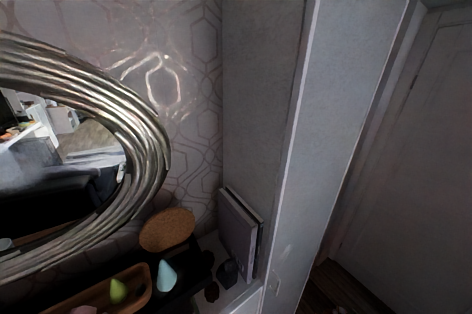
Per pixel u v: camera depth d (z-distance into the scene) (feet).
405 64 3.256
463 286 3.266
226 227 2.119
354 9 1.065
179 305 1.568
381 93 3.196
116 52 1.248
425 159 3.337
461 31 2.696
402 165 3.648
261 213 1.694
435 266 3.544
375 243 4.434
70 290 1.473
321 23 0.950
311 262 2.867
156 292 1.474
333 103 1.345
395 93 3.460
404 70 3.283
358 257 4.898
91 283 1.525
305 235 2.163
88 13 1.102
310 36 0.930
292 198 1.561
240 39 1.405
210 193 2.309
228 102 1.779
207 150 2.021
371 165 4.088
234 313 1.802
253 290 1.910
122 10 1.184
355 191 4.527
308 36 0.929
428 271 3.655
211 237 2.509
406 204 3.728
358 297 4.689
